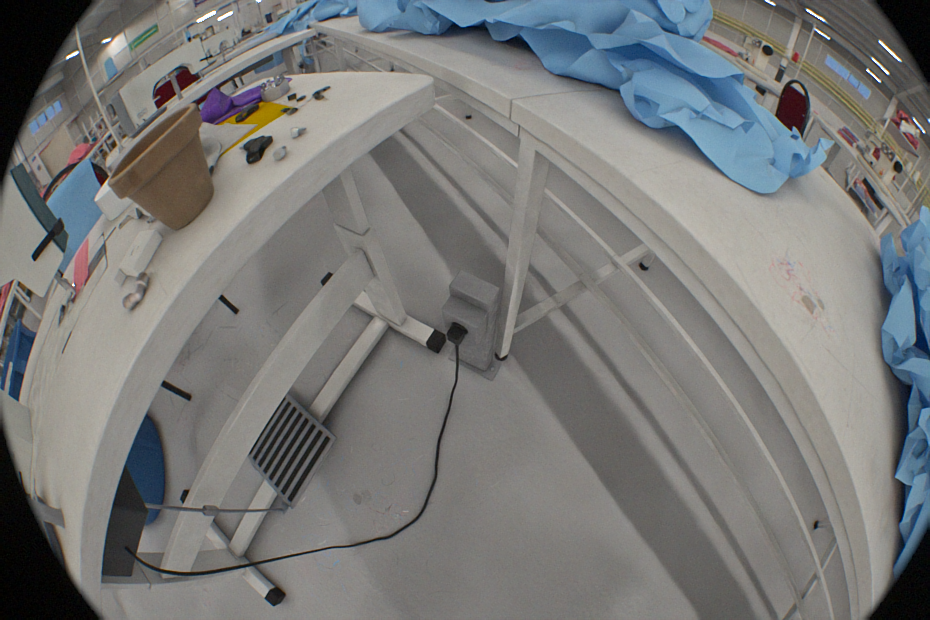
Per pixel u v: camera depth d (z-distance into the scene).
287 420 0.759
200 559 0.382
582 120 0.284
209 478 0.388
